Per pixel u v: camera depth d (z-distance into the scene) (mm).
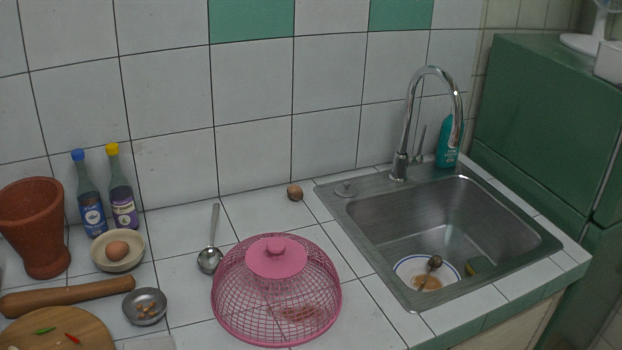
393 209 1240
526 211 1141
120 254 908
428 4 1125
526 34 1251
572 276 968
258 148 1137
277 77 1062
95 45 854
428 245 1277
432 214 1318
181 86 977
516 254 1127
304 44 1047
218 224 1065
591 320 1326
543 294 932
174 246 988
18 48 784
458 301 867
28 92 835
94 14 822
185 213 1096
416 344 776
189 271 923
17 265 886
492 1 1214
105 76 894
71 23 810
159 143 1021
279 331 798
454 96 964
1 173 886
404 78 1212
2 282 835
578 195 1028
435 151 1400
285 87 1084
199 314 823
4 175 891
